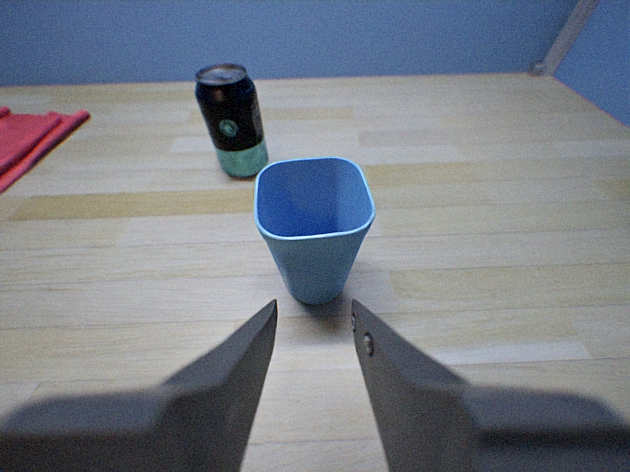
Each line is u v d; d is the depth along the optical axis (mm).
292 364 180
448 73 484
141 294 214
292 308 205
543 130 364
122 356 184
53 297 213
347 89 452
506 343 187
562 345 186
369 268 227
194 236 252
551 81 464
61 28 412
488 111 399
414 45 448
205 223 262
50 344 190
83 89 463
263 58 455
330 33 430
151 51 440
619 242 242
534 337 190
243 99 237
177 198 285
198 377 68
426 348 186
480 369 177
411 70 478
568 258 232
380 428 86
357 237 130
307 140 354
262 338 96
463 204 275
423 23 424
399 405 71
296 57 455
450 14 416
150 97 441
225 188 295
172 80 477
